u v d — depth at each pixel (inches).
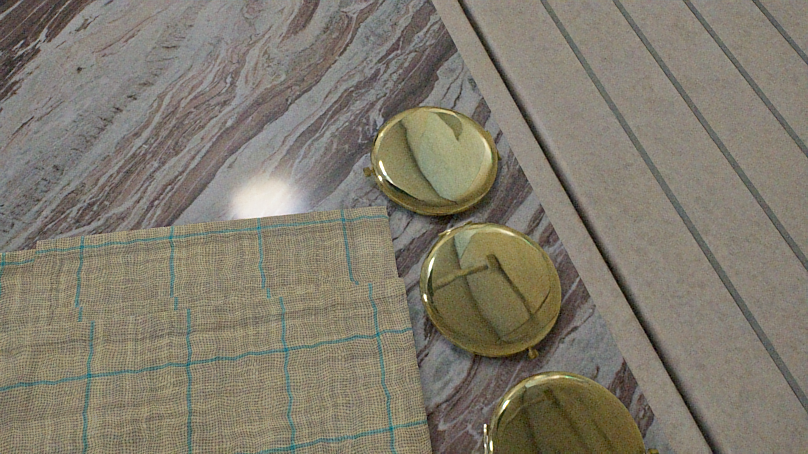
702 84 14.54
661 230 12.56
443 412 10.51
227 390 10.28
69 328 10.60
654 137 13.69
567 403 10.36
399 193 12.12
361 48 14.30
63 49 13.71
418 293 11.51
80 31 13.99
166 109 13.12
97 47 13.80
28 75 13.31
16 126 12.68
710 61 14.91
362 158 12.86
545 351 11.14
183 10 14.50
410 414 10.28
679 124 13.91
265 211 12.12
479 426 10.44
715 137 13.77
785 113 14.28
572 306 11.59
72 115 12.89
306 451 9.90
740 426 10.78
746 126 14.01
